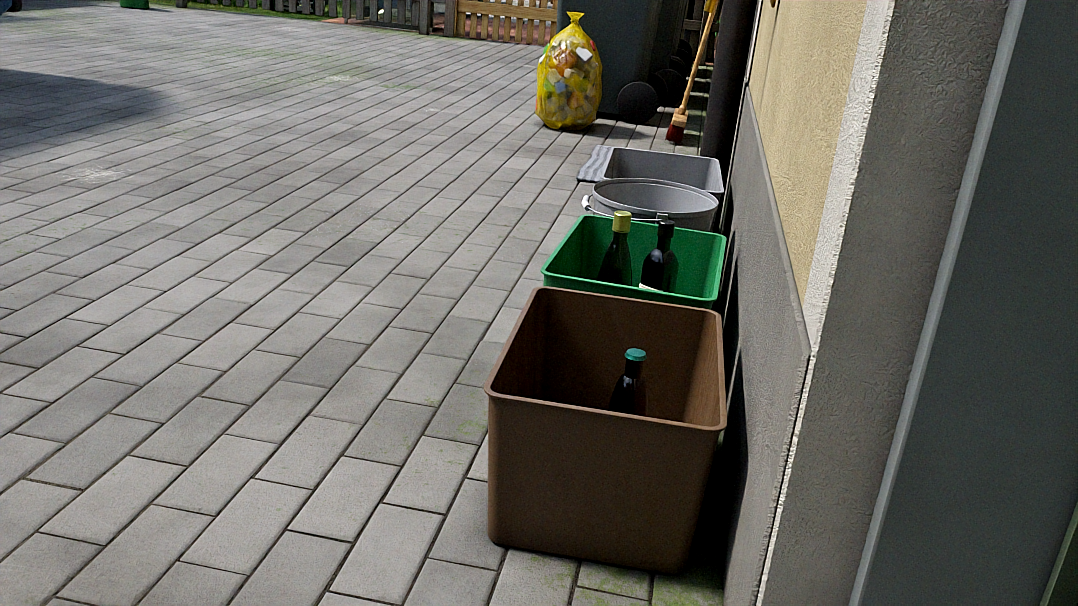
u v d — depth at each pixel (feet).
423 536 4.090
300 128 11.831
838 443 2.788
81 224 7.603
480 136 12.416
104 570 3.698
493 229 8.478
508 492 3.936
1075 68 2.218
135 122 11.326
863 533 2.881
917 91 2.394
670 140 12.969
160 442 4.615
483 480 4.569
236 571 3.773
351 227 8.154
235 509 4.150
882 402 2.715
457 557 3.973
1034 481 2.611
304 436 4.789
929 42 2.347
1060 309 2.427
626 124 14.199
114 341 5.625
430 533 4.115
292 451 4.647
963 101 2.381
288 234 7.833
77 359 5.369
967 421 2.585
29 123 10.763
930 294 2.575
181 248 7.267
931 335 2.524
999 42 2.311
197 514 4.096
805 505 2.884
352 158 10.585
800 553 2.949
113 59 15.680
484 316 6.523
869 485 2.819
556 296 4.954
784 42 5.264
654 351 4.960
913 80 2.386
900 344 2.643
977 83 2.360
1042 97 2.254
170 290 6.453
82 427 4.686
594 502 3.880
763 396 3.541
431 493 4.408
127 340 5.652
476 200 9.360
